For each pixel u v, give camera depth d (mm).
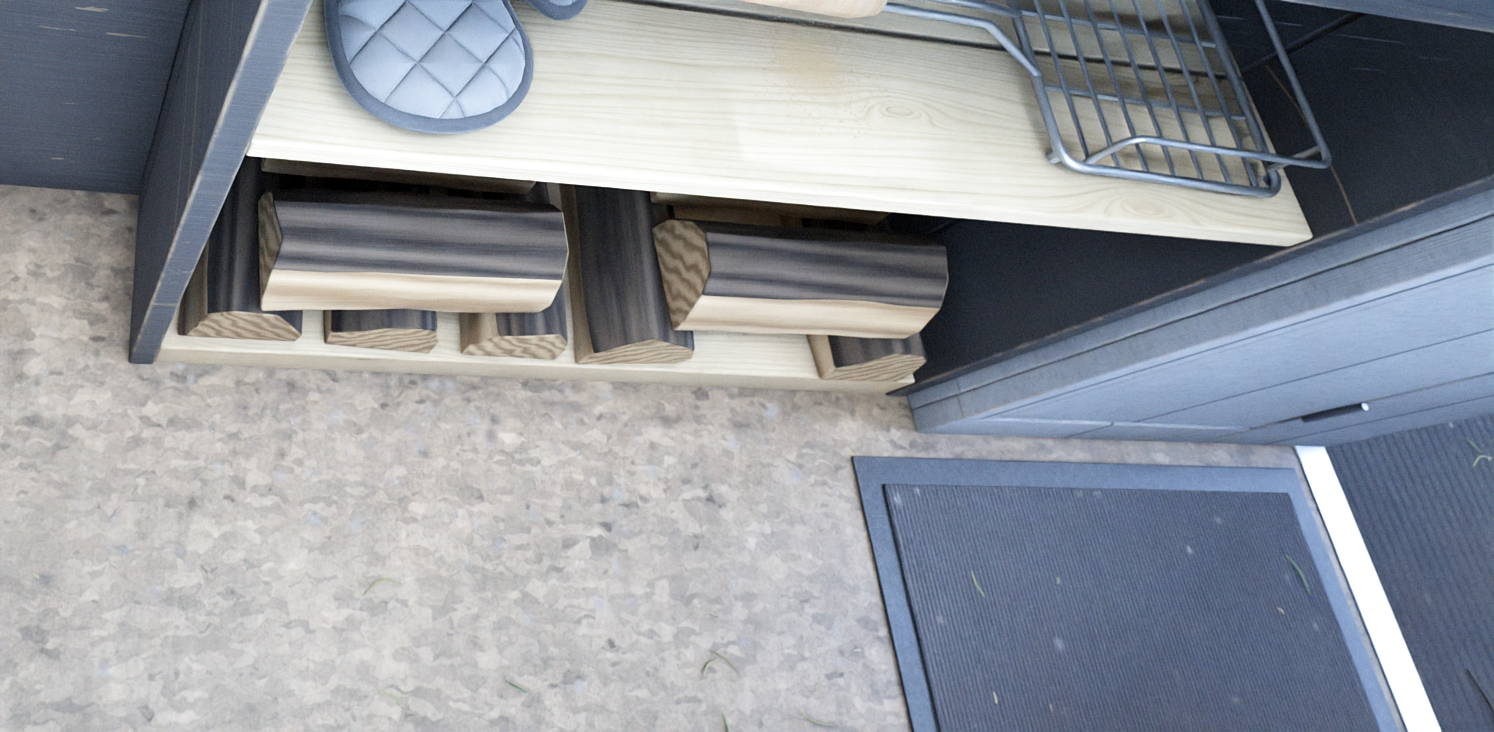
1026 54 657
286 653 771
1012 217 622
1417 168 617
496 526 847
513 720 789
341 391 864
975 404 917
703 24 618
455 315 873
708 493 902
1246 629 964
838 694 855
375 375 877
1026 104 653
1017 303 861
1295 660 962
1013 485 973
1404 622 1014
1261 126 696
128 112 769
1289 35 689
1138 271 768
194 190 558
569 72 580
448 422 874
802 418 954
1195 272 730
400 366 865
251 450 827
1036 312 844
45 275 847
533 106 565
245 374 851
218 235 796
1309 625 981
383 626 795
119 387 824
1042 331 837
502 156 547
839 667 864
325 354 833
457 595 817
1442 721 978
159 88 741
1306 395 887
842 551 908
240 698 752
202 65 569
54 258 855
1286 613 981
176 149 651
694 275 818
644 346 842
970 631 899
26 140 803
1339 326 715
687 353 861
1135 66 674
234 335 807
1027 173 629
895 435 969
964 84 648
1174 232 649
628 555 863
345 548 812
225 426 830
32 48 692
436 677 789
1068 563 949
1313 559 1014
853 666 868
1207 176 664
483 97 530
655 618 846
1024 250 859
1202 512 1006
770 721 833
